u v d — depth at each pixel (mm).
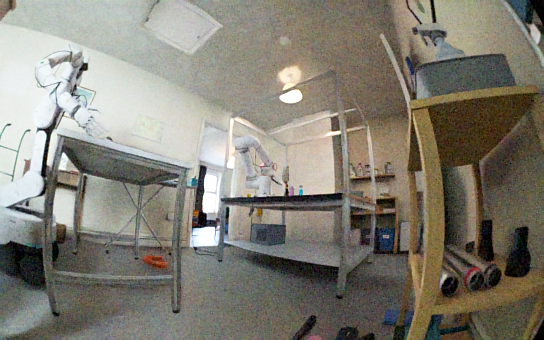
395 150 2785
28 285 336
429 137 223
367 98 2610
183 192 907
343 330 610
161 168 834
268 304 999
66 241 1242
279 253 1600
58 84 475
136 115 2159
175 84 2633
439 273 168
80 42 1381
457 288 152
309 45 1823
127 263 1309
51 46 1066
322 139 3078
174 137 2588
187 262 1763
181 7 1338
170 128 2547
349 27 1457
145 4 1202
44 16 671
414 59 1073
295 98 2413
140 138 2196
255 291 1207
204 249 2553
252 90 2805
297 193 3206
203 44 1885
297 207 2667
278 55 2043
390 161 2825
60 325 283
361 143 3275
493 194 293
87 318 429
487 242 224
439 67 215
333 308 900
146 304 758
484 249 227
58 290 485
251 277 1526
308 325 703
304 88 2642
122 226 1898
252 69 2331
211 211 7485
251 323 763
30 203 1018
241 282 1379
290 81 2369
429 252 191
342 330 615
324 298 1063
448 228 846
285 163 3157
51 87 470
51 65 511
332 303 972
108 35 1457
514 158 164
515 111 105
